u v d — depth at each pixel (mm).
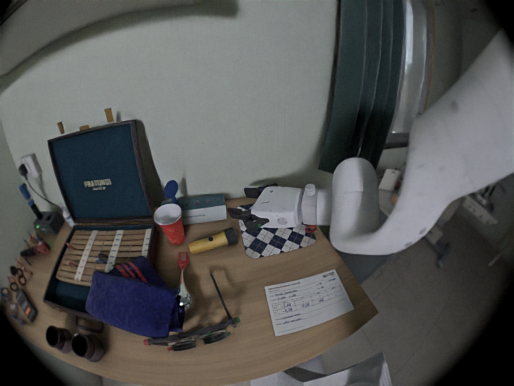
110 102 339
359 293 278
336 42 430
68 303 149
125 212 412
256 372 147
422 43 552
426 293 564
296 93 492
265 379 369
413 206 89
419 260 855
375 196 182
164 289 237
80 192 345
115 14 213
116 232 382
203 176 543
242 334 223
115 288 197
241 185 606
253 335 221
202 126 462
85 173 340
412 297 599
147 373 104
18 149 218
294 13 356
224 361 166
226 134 496
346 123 430
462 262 580
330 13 370
